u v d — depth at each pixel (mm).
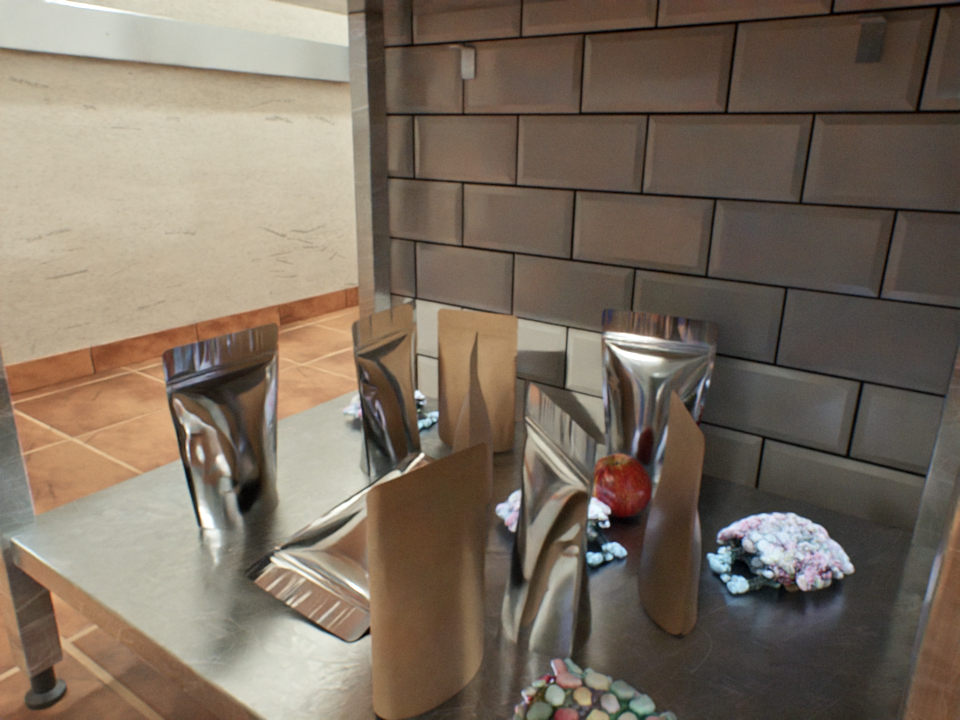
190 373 746
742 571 733
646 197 946
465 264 1147
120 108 1913
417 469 511
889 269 803
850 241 817
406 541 516
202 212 2173
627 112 935
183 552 750
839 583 717
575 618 583
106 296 1978
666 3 869
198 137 2115
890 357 822
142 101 1958
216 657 602
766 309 890
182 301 2174
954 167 744
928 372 804
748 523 756
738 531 745
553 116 996
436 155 1127
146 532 786
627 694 512
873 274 812
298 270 2532
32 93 1735
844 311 839
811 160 821
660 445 908
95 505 840
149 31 1907
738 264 896
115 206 1951
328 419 1101
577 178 995
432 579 530
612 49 921
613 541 783
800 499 925
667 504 638
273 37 2228
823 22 781
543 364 1107
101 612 672
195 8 2034
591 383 1065
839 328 846
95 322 1966
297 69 2326
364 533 712
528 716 492
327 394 1856
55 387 1874
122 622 649
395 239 1226
